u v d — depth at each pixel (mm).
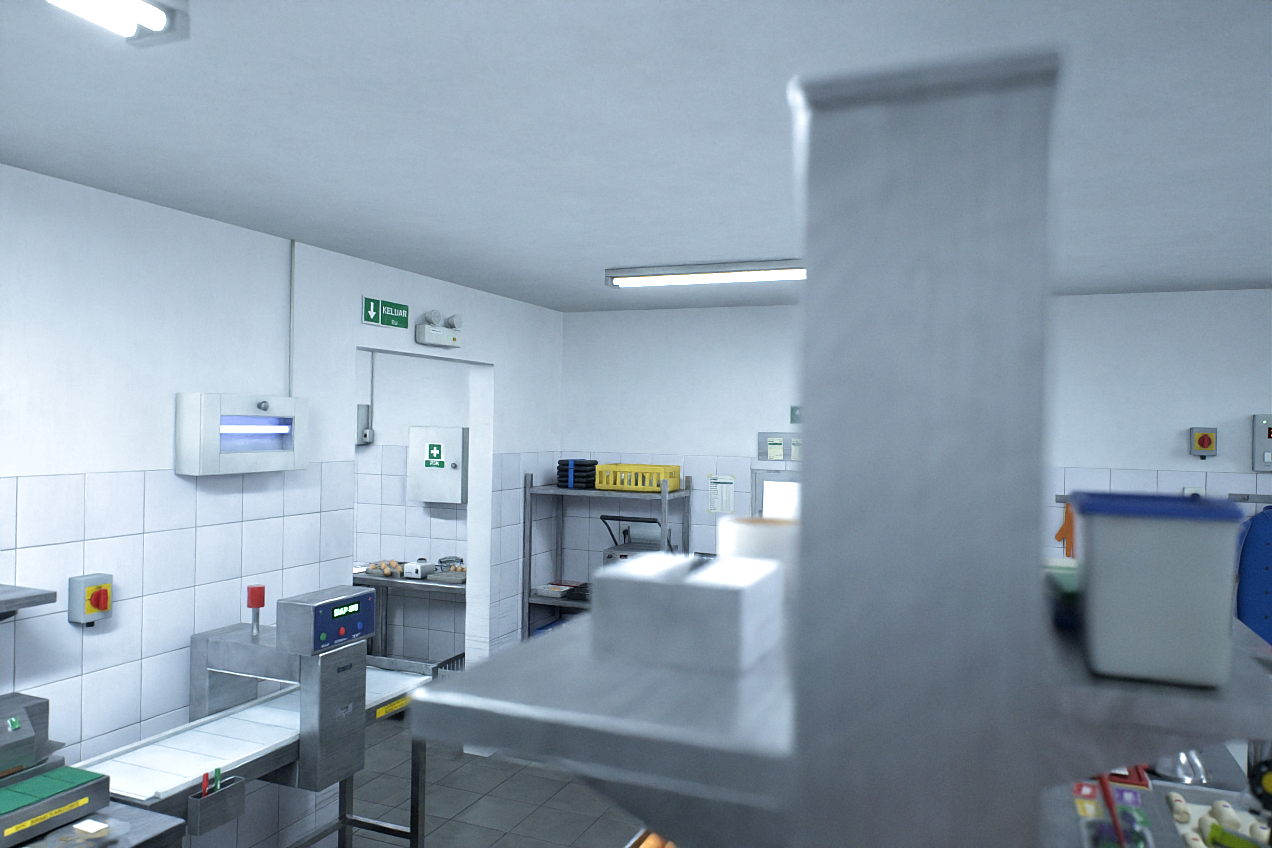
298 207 2891
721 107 1909
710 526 5168
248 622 3266
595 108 1929
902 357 382
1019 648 364
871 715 386
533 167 2386
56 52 1682
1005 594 366
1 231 2444
